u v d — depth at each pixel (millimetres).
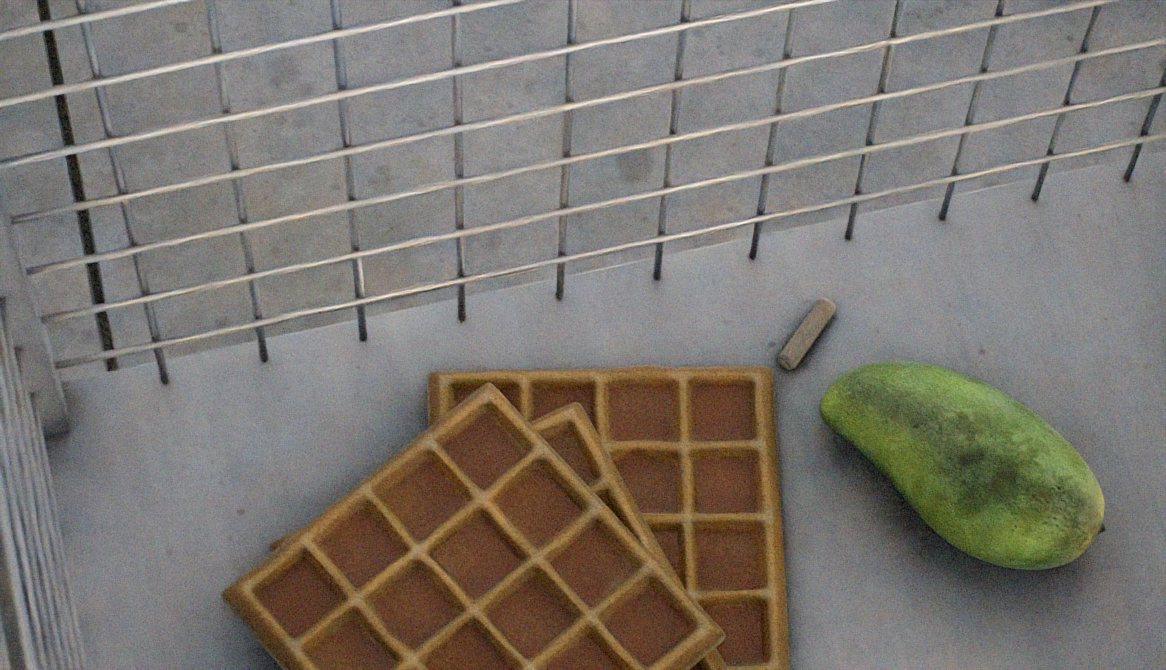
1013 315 1539
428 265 1754
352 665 1411
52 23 1195
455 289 1748
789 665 1450
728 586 1464
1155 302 1544
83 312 1417
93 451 1496
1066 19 1832
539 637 1419
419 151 1784
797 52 1818
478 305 1534
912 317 1537
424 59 1810
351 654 1413
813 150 1791
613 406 1501
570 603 1421
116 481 1490
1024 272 1549
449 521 1435
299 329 1736
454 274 1752
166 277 1747
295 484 1492
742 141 1792
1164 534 1492
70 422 1502
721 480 1486
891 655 1463
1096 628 1471
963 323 1536
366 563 1432
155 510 1484
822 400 1494
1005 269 1549
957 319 1537
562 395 1503
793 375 1522
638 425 1497
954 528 1448
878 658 1462
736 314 1535
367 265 1753
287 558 1426
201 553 1476
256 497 1488
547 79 1806
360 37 1815
